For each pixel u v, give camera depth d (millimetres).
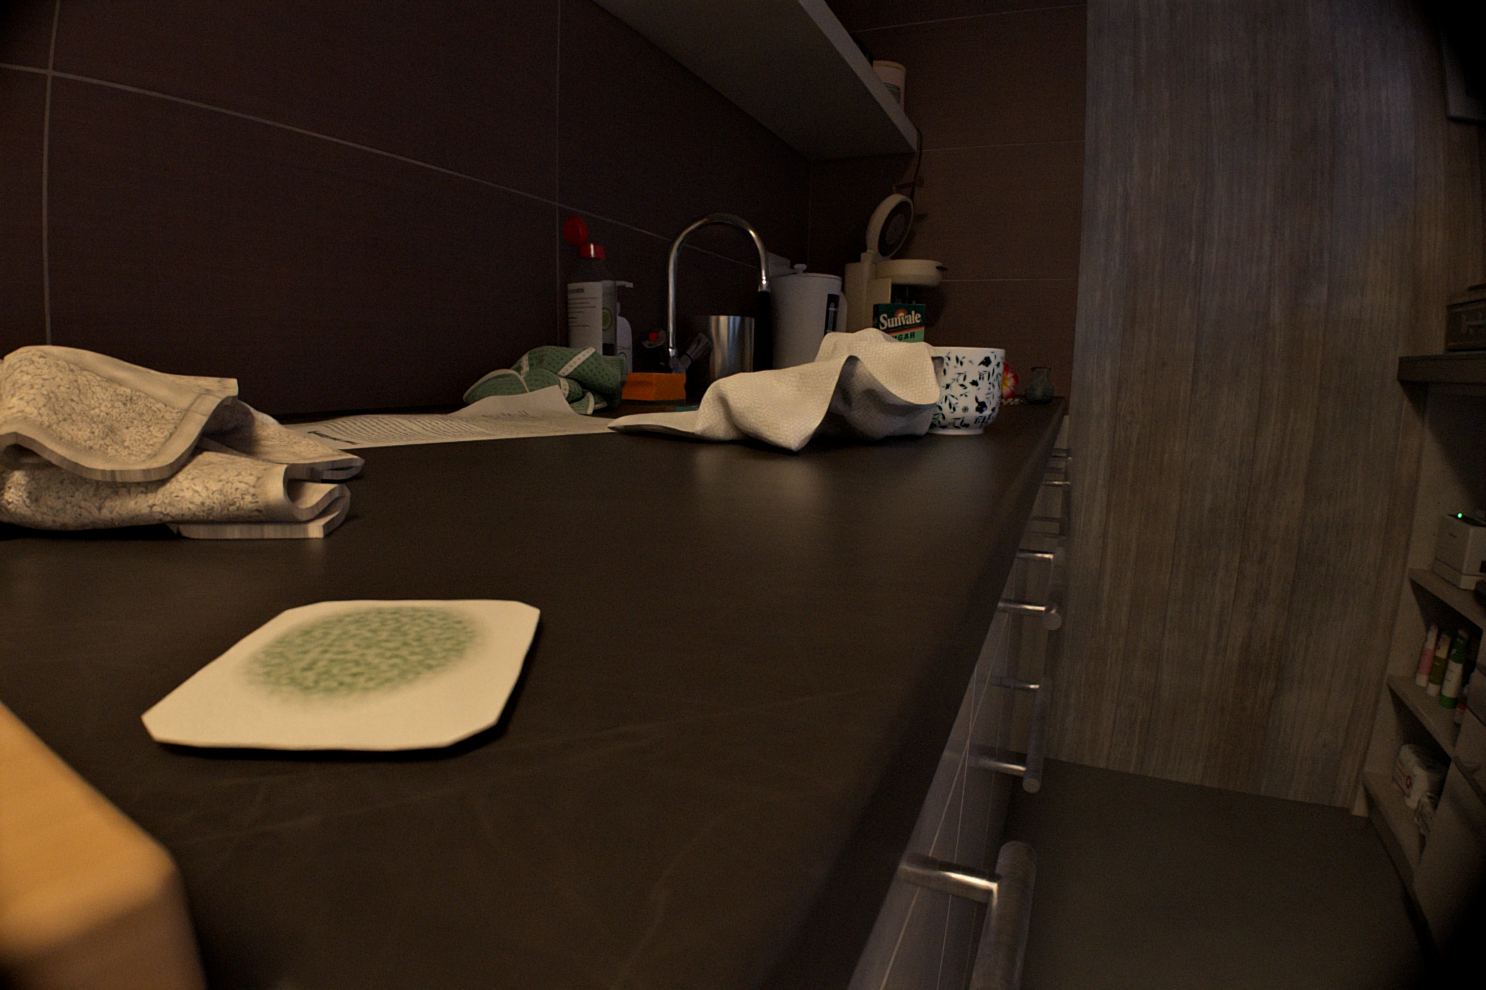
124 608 146
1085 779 1667
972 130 1649
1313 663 1488
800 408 457
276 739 91
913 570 191
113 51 485
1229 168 1435
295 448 311
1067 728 1742
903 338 1391
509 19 859
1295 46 1338
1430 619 1348
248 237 610
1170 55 1448
